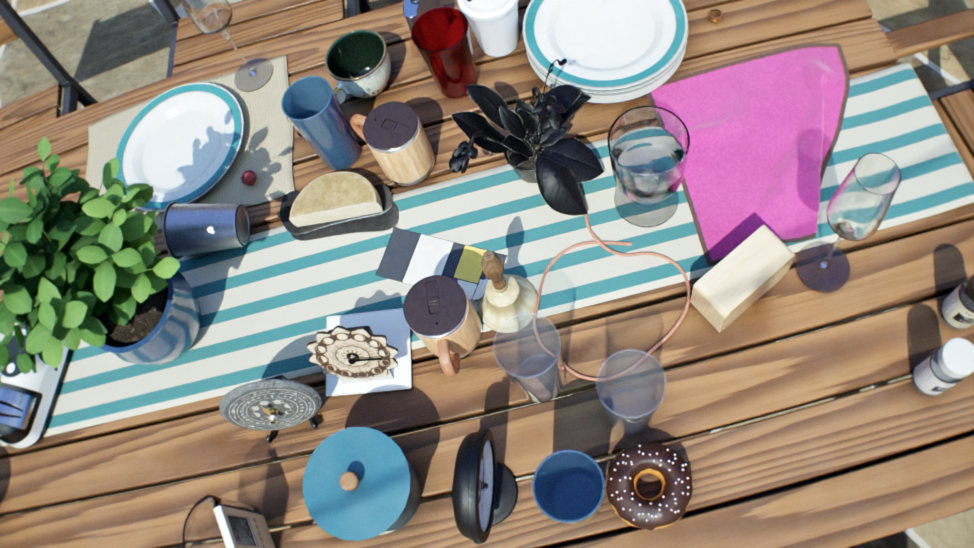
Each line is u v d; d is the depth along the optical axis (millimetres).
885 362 887
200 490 985
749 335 933
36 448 1064
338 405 997
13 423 1008
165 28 2399
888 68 1029
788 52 1078
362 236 1086
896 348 891
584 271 1005
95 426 1051
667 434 907
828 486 846
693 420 907
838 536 823
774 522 843
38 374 1042
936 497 816
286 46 1260
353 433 867
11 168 1286
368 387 992
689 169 1033
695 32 1121
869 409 870
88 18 2509
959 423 841
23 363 818
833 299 930
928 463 832
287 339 1046
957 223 954
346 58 1169
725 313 878
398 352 1003
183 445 1015
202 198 1165
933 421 849
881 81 1027
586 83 1059
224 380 1040
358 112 1175
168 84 1282
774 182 999
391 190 1109
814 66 1050
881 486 834
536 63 1088
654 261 993
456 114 958
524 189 1068
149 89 1287
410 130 1011
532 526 894
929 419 851
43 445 1058
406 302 914
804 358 909
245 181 1139
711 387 918
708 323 949
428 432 962
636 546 863
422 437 961
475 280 1028
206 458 1002
